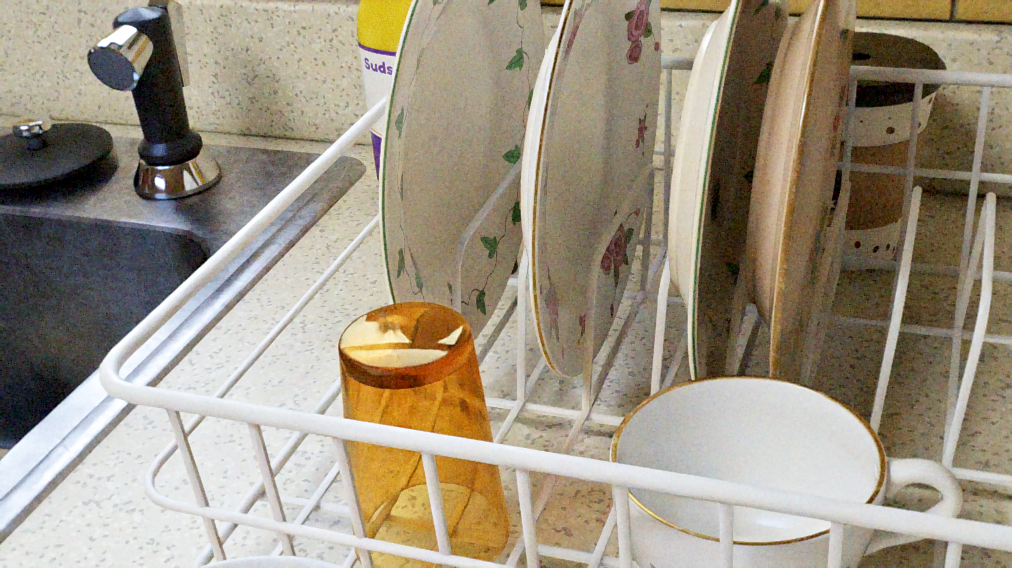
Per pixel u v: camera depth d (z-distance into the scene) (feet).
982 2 2.246
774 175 1.456
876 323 1.929
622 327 1.957
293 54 2.755
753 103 1.863
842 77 1.862
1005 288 2.110
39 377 2.861
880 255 2.186
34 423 2.941
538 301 1.529
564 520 1.694
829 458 1.439
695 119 1.495
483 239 1.985
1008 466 1.721
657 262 2.120
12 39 3.006
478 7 1.832
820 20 1.372
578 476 1.155
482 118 1.941
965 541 1.045
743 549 1.223
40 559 1.705
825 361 1.967
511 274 2.274
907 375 1.919
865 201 2.102
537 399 1.937
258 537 1.710
